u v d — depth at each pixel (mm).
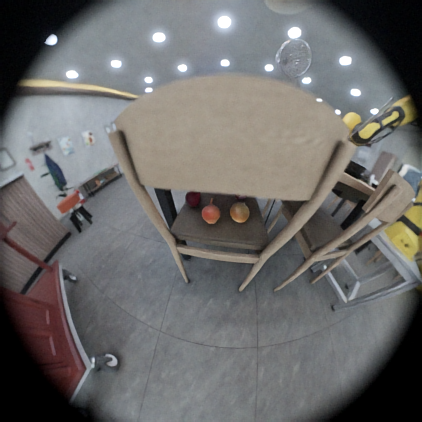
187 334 347
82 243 666
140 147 107
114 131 87
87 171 1481
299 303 397
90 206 1274
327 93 927
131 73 1007
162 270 630
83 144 1182
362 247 414
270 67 1075
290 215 484
